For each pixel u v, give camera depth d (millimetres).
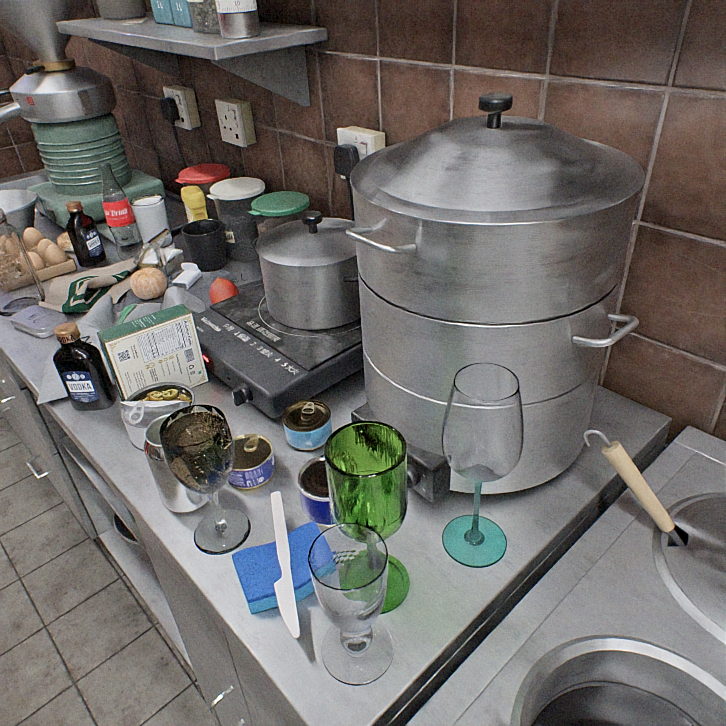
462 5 824
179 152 1507
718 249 713
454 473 719
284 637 613
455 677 571
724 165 672
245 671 776
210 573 680
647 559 665
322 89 1099
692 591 624
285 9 1083
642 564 660
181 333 912
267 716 791
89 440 878
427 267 580
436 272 578
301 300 941
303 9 1050
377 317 671
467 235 545
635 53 691
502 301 577
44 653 1518
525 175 563
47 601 1637
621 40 696
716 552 655
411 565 673
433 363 640
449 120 920
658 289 787
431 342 627
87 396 913
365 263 657
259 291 1094
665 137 704
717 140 667
